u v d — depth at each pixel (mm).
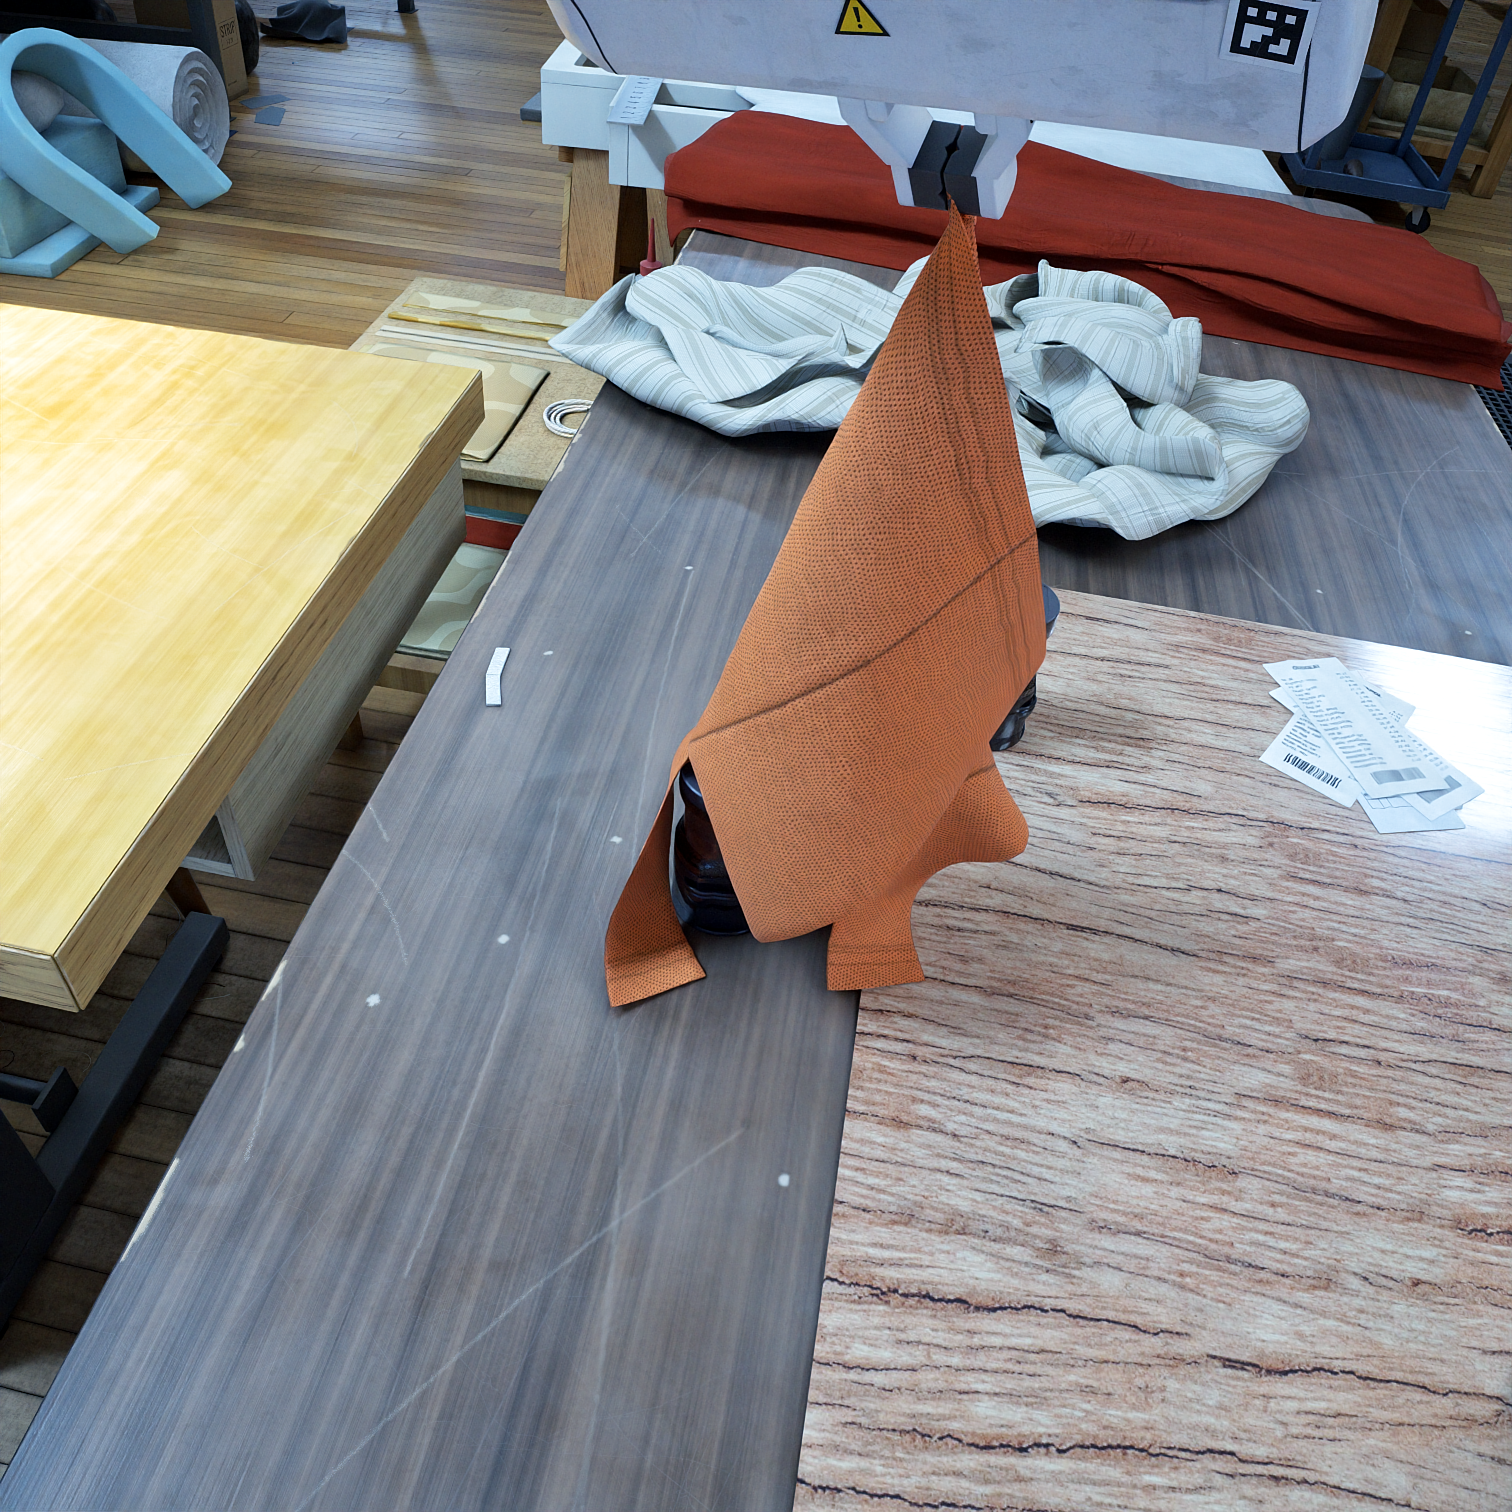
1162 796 674
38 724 611
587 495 850
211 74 3131
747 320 982
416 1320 443
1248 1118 530
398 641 888
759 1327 452
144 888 574
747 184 1213
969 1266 473
